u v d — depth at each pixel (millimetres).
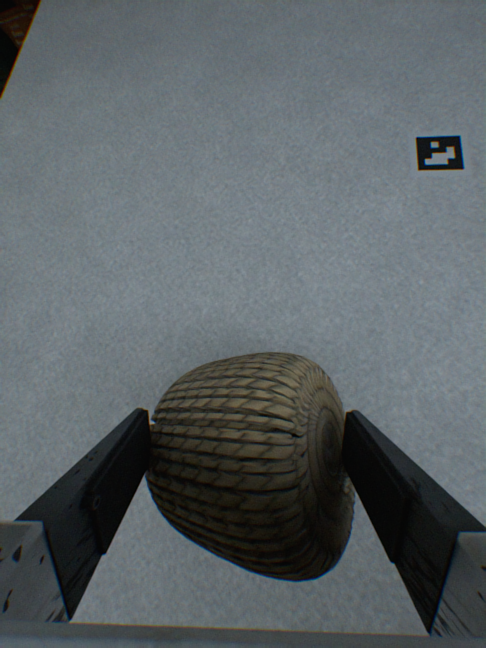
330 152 292
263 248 275
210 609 205
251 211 288
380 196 270
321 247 266
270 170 297
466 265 241
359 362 234
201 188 305
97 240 308
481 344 224
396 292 244
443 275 242
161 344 265
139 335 271
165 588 213
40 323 292
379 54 316
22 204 339
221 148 315
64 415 261
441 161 270
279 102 320
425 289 241
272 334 251
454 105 284
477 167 263
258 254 274
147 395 254
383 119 292
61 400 266
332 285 255
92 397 262
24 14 744
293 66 330
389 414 221
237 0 376
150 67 368
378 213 266
